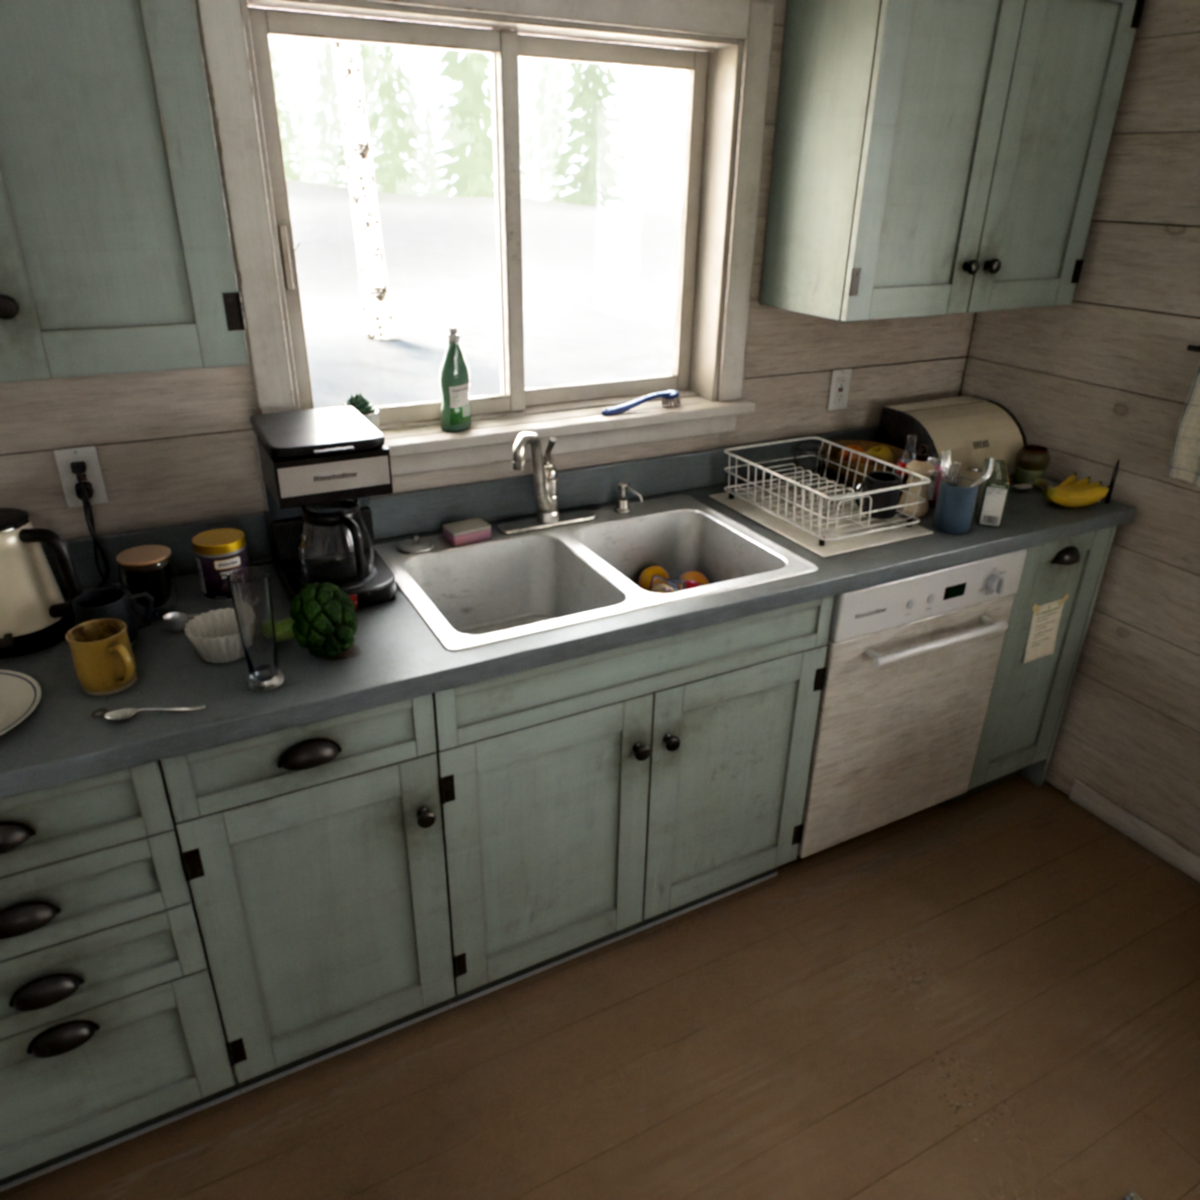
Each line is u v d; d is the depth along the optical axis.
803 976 2.052
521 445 1.799
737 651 1.865
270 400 1.779
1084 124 2.124
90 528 1.636
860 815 2.292
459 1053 1.857
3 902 1.331
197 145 1.304
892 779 2.297
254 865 1.512
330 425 1.648
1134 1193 1.616
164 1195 1.591
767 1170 1.650
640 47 1.976
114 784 1.341
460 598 2.006
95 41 1.210
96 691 1.390
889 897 2.282
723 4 1.900
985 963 2.095
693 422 2.290
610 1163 1.657
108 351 1.352
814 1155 1.677
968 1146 1.698
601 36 1.881
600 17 1.792
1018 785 2.714
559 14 1.753
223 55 1.525
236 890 1.505
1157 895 2.305
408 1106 1.751
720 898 2.267
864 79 1.827
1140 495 2.302
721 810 2.045
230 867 1.483
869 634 2.025
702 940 2.143
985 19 1.875
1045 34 1.965
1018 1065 1.855
